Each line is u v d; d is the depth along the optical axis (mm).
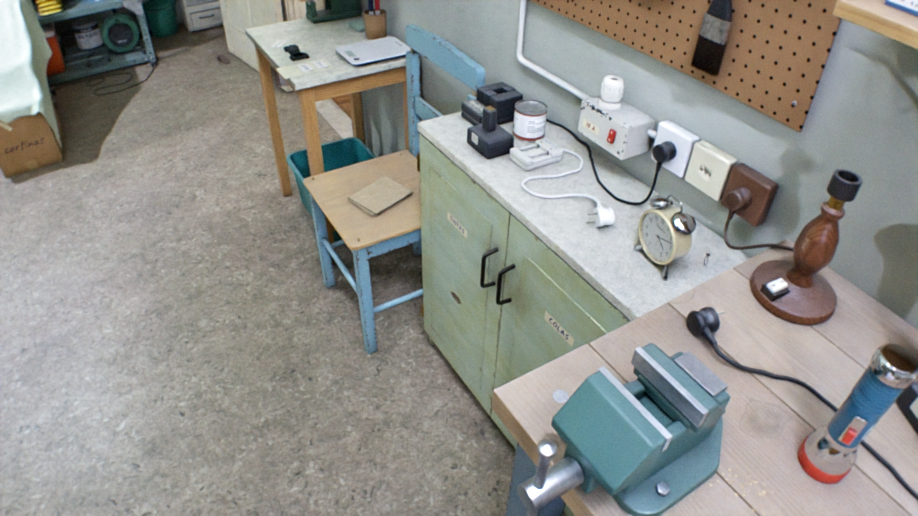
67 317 1981
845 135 836
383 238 1647
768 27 866
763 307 850
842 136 841
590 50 1263
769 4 851
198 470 1560
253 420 1696
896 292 836
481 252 1356
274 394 1771
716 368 760
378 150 2591
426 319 1842
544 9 1346
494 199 1235
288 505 1497
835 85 824
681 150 1097
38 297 2052
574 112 1380
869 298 868
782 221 985
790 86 869
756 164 996
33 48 2804
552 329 1190
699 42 957
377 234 1657
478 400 1682
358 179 1871
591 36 1245
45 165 2760
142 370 1818
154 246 2298
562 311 1136
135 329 1952
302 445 1639
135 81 3545
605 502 615
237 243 2324
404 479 1569
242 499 1502
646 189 1232
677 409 599
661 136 1129
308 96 1805
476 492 1544
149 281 2140
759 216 991
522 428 691
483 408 1755
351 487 1545
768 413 704
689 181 1105
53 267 2183
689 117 1092
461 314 1577
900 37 557
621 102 1217
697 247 1086
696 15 975
